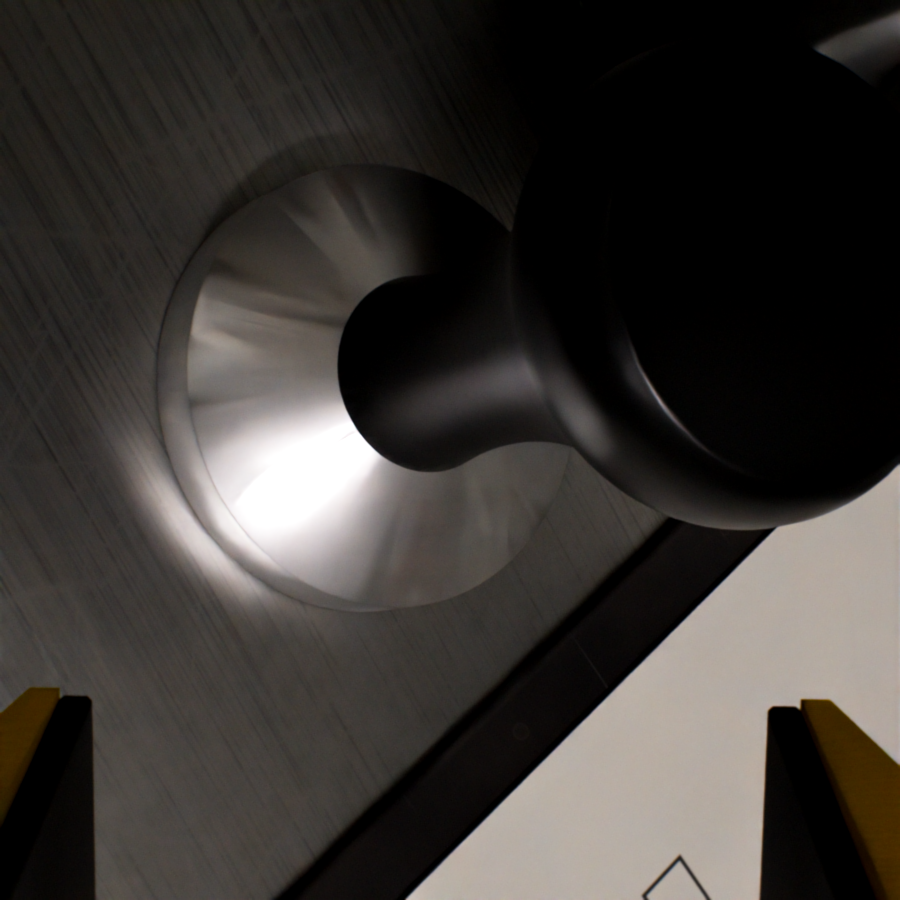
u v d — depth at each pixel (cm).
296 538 28.6
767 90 23.0
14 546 28.0
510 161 31.8
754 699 32.2
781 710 15.3
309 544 28.6
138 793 28.4
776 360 22.6
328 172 29.5
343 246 28.9
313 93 30.5
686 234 22.3
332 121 30.6
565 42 32.4
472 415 26.6
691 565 32.1
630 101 22.5
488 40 31.8
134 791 28.4
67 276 28.7
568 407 22.7
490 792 30.3
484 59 31.8
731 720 32.0
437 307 26.7
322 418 28.3
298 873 29.3
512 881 30.2
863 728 33.0
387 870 29.5
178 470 28.9
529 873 30.3
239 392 28.3
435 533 29.2
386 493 28.7
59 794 14.1
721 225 22.4
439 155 31.3
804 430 22.7
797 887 14.0
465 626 30.7
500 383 25.3
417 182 30.0
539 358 22.7
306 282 28.6
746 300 22.5
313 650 29.7
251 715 29.2
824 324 22.8
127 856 28.3
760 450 22.5
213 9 30.0
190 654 28.9
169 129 29.5
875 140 23.5
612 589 31.5
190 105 29.7
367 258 28.9
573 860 30.6
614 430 22.4
